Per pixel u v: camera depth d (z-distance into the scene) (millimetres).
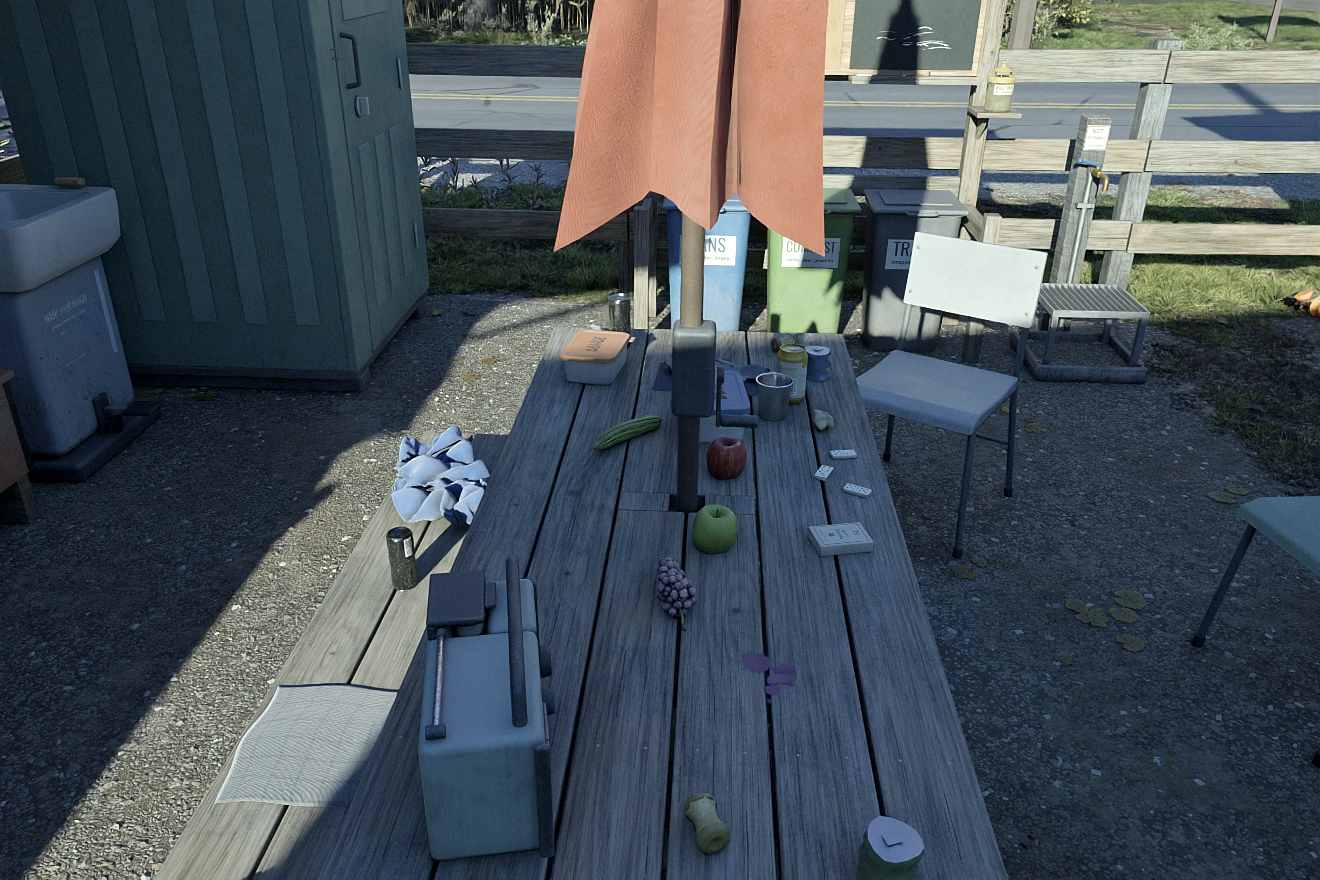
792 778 1243
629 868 1123
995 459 3643
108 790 2220
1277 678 2586
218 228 3812
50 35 3549
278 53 3522
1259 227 4877
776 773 1252
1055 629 2754
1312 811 2199
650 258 4836
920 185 4637
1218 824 2162
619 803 1205
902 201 4347
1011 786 2247
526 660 1172
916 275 3282
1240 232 4892
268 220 3788
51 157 3728
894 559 1680
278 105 3598
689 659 1444
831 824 1180
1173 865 2066
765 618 1537
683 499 1819
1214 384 4270
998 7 4285
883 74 4420
